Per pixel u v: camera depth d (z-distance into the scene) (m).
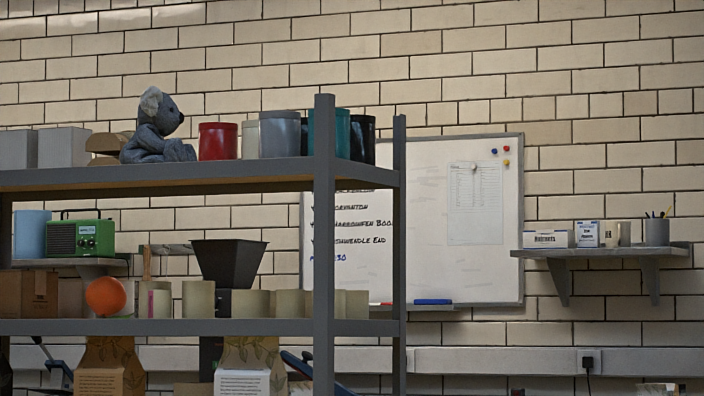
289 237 6.823
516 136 6.457
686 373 6.105
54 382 6.956
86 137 4.731
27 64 7.377
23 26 7.399
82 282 4.657
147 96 4.328
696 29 6.225
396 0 6.707
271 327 4.081
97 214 7.186
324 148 4.055
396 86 6.682
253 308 4.293
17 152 4.748
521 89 6.476
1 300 4.438
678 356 6.120
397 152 4.459
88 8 7.273
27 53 7.381
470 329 6.493
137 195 4.760
